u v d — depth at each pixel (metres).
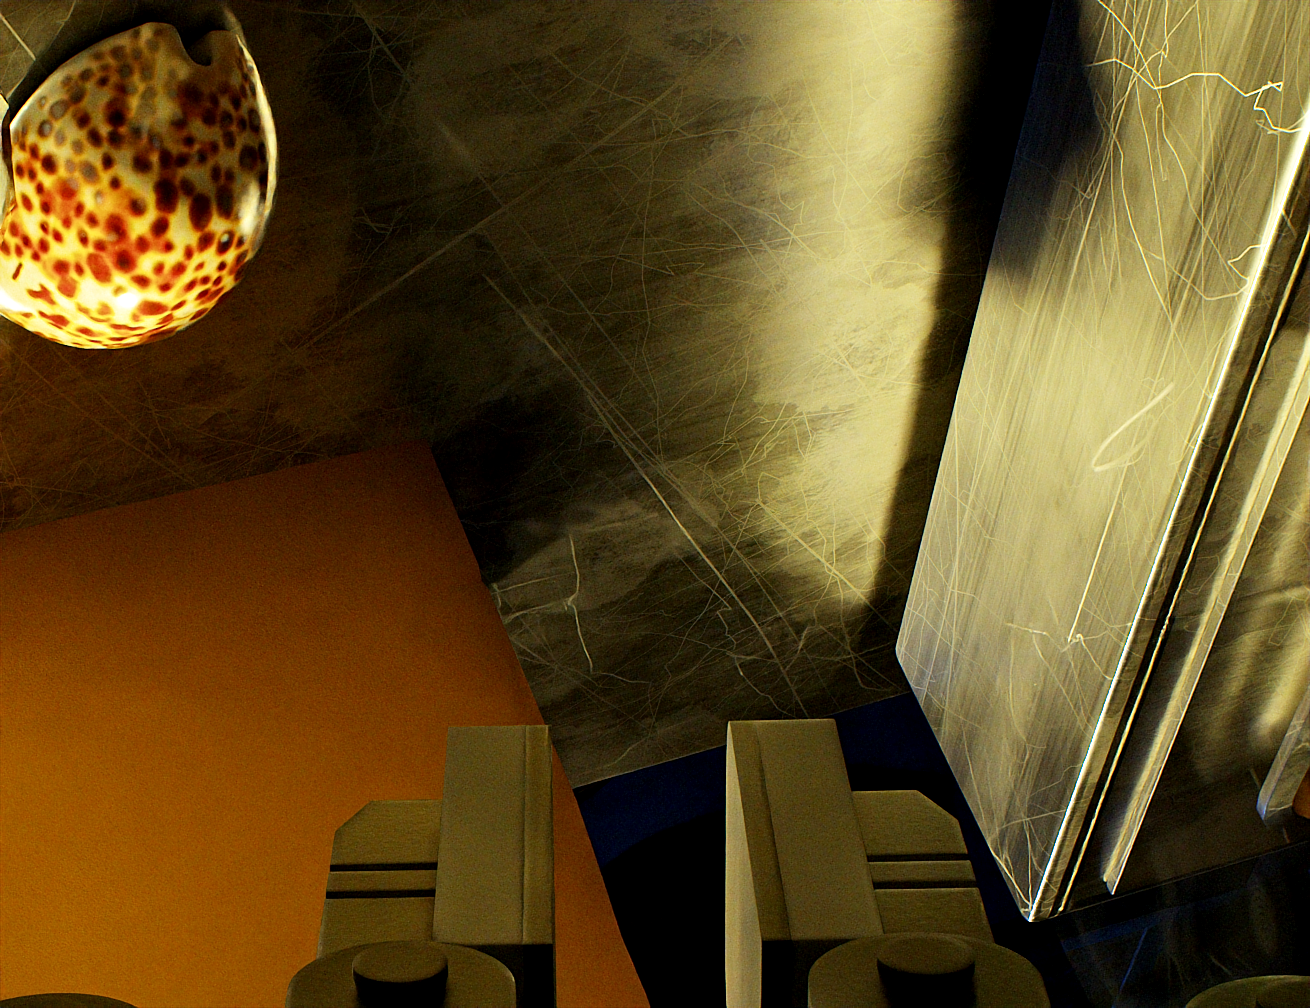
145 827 0.710
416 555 0.748
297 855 0.708
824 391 0.800
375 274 0.709
